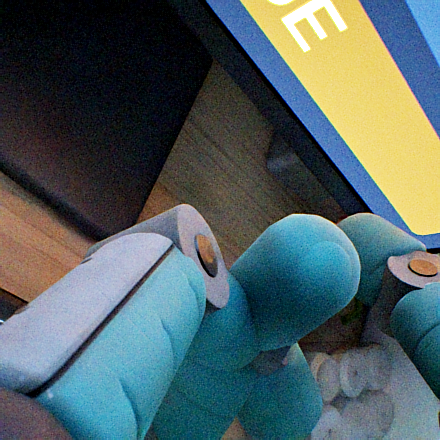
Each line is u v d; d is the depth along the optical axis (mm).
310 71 237
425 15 195
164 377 65
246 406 131
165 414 126
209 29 237
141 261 74
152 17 338
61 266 303
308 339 464
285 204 448
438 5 190
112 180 313
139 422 57
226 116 402
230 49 243
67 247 306
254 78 254
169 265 79
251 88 261
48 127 286
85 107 302
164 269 77
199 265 90
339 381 363
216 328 102
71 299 60
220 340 106
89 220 302
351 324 513
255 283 109
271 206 435
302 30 220
